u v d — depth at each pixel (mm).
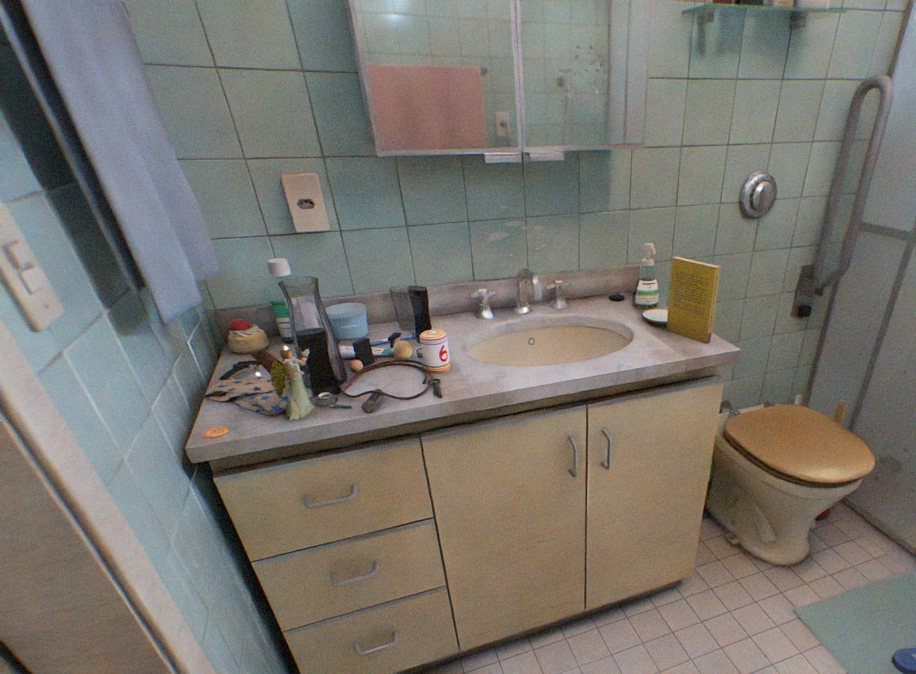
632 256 1578
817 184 1696
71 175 768
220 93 1069
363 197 1245
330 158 1185
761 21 1389
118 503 684
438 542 1237
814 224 1768
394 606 1256
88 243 766
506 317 1414
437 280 1401
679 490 1432
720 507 1981
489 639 1441
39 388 579
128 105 845
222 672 887
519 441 1158
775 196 1634
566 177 1395
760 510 1768
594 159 1399
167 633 730
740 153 1545
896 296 1689
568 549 1383
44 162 706
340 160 1194
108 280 798
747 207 1617
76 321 686
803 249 1802
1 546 589
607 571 1486
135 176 761
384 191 1255
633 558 1501
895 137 1621
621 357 1190
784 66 1471
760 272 1782
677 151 1472
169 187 923
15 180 634
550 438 1186
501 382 1084
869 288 1802
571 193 1420
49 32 637
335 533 1098
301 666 1240
